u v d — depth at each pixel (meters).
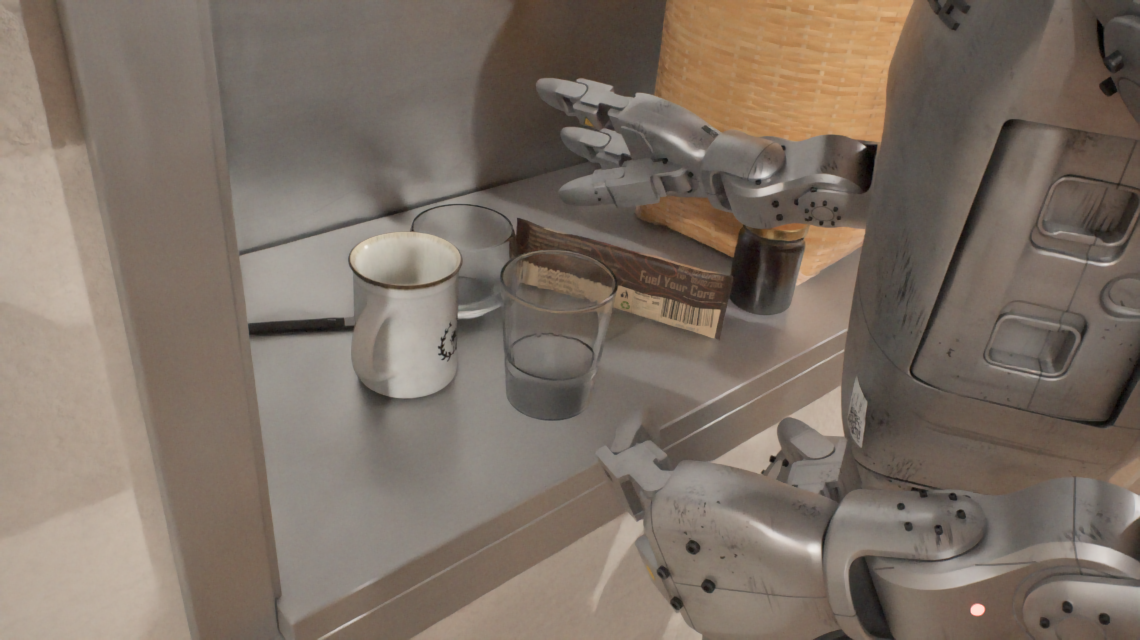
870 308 0.426
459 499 0.579
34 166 0.329
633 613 0.843
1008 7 0.315
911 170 0.374
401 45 0.815
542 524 0.610
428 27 0.824
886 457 0.442
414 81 0.841
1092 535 0.309
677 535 0.398
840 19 0.713
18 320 0.351
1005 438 0.397
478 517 0.568
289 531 0.545
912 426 0.414
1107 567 0.303
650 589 0.843
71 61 0.314
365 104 0.819
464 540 0.560
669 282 0.741
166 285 0.369
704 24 0.764
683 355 0.734
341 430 0.623
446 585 0.570
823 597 0.371
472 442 0.625
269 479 0.579
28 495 0.388
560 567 0.714
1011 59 0.315
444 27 0.836
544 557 0.632
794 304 0.816
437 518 0.564
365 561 0.531
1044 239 0.347
